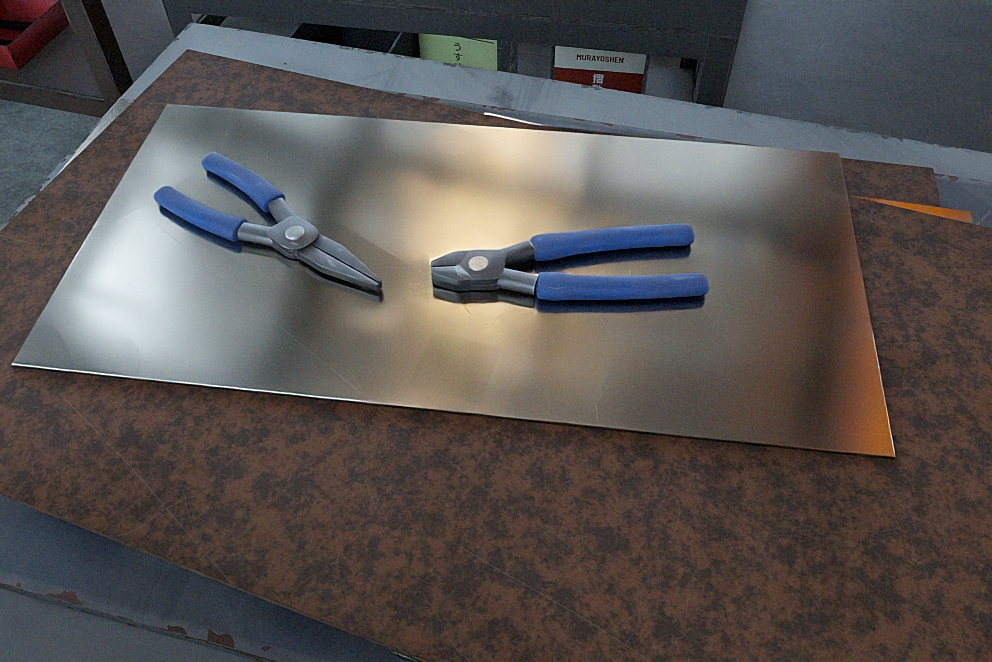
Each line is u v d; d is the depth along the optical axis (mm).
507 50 1702
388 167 547
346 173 544
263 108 593
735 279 482
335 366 448
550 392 436
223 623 392
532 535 390
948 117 2044
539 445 420
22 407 439
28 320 475
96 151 567
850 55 2209
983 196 563
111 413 436
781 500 399
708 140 602
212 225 504
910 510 395
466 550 386
